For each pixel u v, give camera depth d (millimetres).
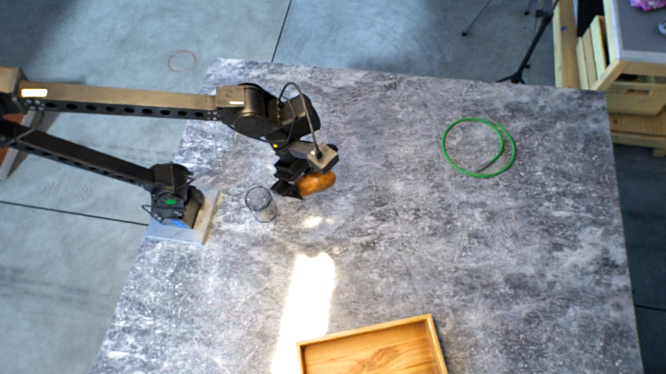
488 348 913
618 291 947
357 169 1127
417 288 979
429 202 1071
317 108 1224
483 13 2476
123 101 658
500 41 2374
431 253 1013
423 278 988
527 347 909
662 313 1703
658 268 1779
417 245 1024
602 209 1032
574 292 952
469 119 1164
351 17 2538
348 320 958
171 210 976
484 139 1140
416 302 965
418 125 1174
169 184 911
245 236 1065
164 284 1026
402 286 983
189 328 976
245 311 984
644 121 1907
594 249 991
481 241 1017
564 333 916
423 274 992
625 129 1896
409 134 1163
